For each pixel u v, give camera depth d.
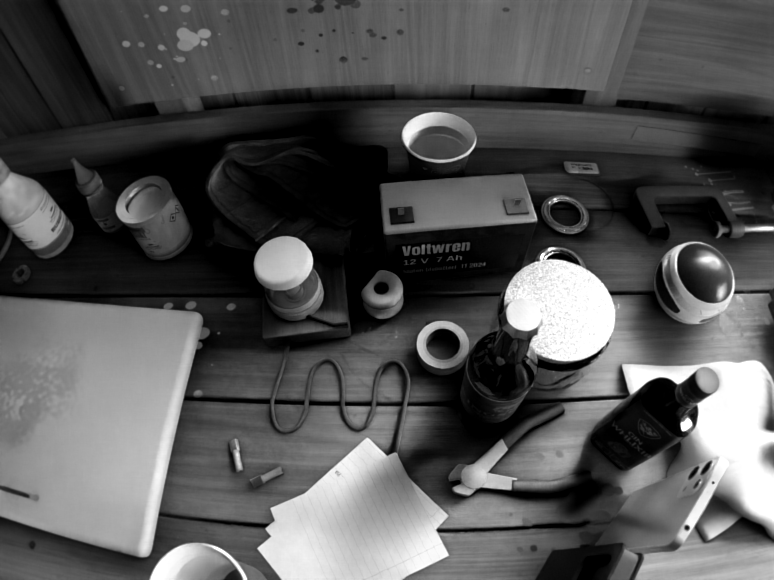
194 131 0.619
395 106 0.598
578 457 0.445
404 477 0.434
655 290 0.509
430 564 0.398
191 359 0.487
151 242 0.538
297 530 0.413
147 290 0.549
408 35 0.514
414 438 0.460
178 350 0.483
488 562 0.399
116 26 0.477
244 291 0.546
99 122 0.671
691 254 0.464
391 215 0.473
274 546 0.406
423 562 0.399
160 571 0.304
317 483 0.437
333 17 0.493
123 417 0.445
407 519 0.418
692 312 0.465
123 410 0.448
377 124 0.620
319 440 0.460
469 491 0.422
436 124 0.542
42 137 0.606
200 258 0.570
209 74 0.550
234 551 0.404
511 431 0.450
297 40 0.517
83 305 0.512
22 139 0.608
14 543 0.393
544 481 0.425
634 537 0.326
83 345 0.485
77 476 0.412
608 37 0.502
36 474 0.410
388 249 0.489
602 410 0.468
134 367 0.473
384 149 0.626
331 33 0.510
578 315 0.415
